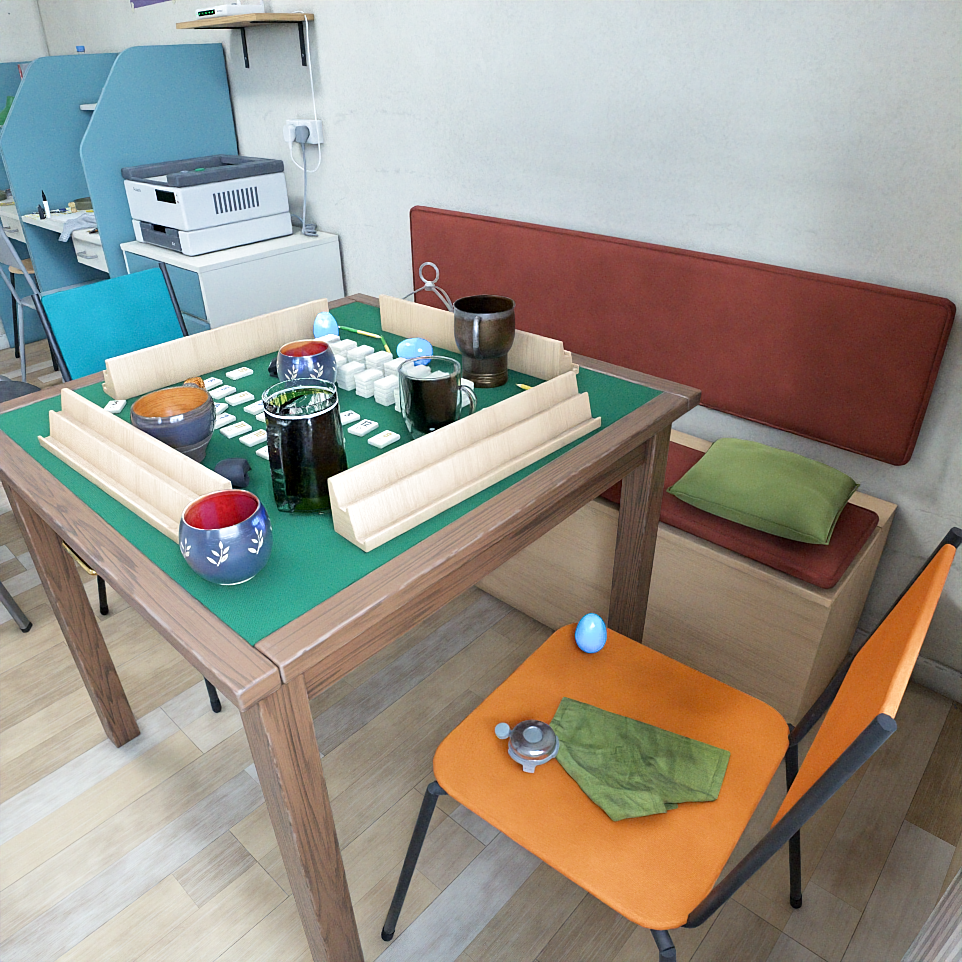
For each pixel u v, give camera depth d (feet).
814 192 4.482
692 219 5.099
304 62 7.072
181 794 4.553
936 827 4.253
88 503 2.963
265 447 3.317
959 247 4.062
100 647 4.500
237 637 2.258
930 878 3.977
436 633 5.839
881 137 4.107
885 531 4.810
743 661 4.666
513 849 4.227
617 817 2.751
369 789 4.592
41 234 9.298
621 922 3.840
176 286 7.145
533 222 6.030
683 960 3.657
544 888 4.016
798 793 2.033
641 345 5.575
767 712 3.223
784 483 4.276
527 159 5.820
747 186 4.748
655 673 3.445
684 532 4.615
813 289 4.531
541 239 5.796
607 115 5.208
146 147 7.570
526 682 3.410
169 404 3.304
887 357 4.388
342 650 2.575
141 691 5.310
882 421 4.566
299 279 7.559
